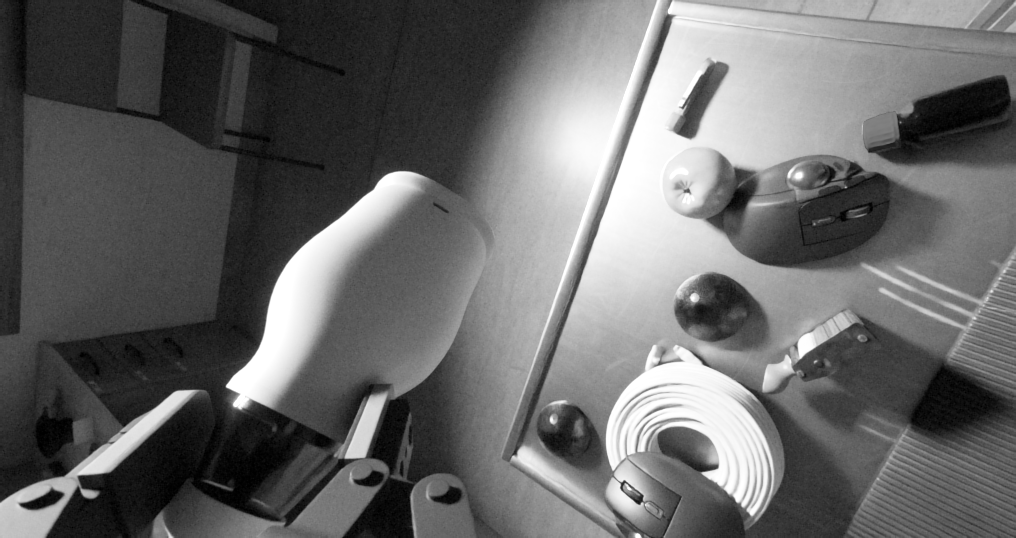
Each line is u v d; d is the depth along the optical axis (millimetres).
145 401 1885
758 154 452
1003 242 373
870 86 405
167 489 125
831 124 421
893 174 402
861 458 430
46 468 1934
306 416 130
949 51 380
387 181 236
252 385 131
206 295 2363
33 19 1476
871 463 426
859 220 391
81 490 107
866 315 419
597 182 529
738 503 432
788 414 456
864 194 380
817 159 401
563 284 561
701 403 443
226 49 1575
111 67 1643
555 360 582
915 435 404
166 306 2224
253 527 125
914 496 409
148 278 2114
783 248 422
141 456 116
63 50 1547
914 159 395
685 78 480
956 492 395
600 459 562
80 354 1882
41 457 1955
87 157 1785
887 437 419
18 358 1857
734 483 434
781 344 455
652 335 518
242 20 2016
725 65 460
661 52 490
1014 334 370
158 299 2183
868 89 406
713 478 455
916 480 407
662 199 501
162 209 2052
